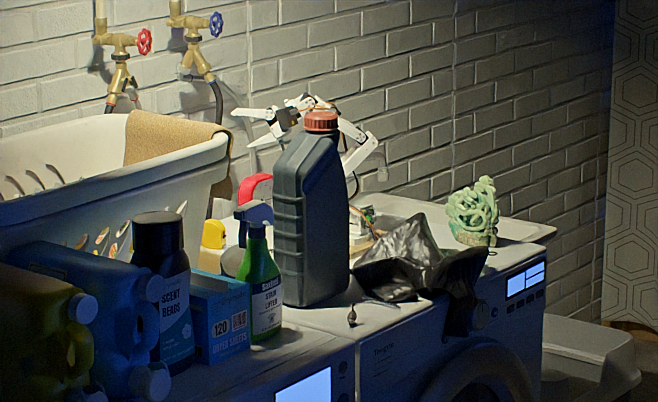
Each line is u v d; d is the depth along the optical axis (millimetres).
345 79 4208
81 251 2658
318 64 4103
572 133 5280
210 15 3737
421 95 4514
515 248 3395
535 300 3405
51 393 2478
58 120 3402
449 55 4596
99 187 2788
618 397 4895
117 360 2573
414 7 4412
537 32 4981
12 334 2466
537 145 5103
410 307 3040
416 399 3115
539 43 5012
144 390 2564
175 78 3676
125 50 3389
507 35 4838
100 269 2565
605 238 5437
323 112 3048
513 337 3367
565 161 5281
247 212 2799
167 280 2650
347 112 4241
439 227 3544
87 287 2559
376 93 4334
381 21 4296
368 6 4244
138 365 2599
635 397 5105
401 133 4473
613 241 5437
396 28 4366
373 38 4279
